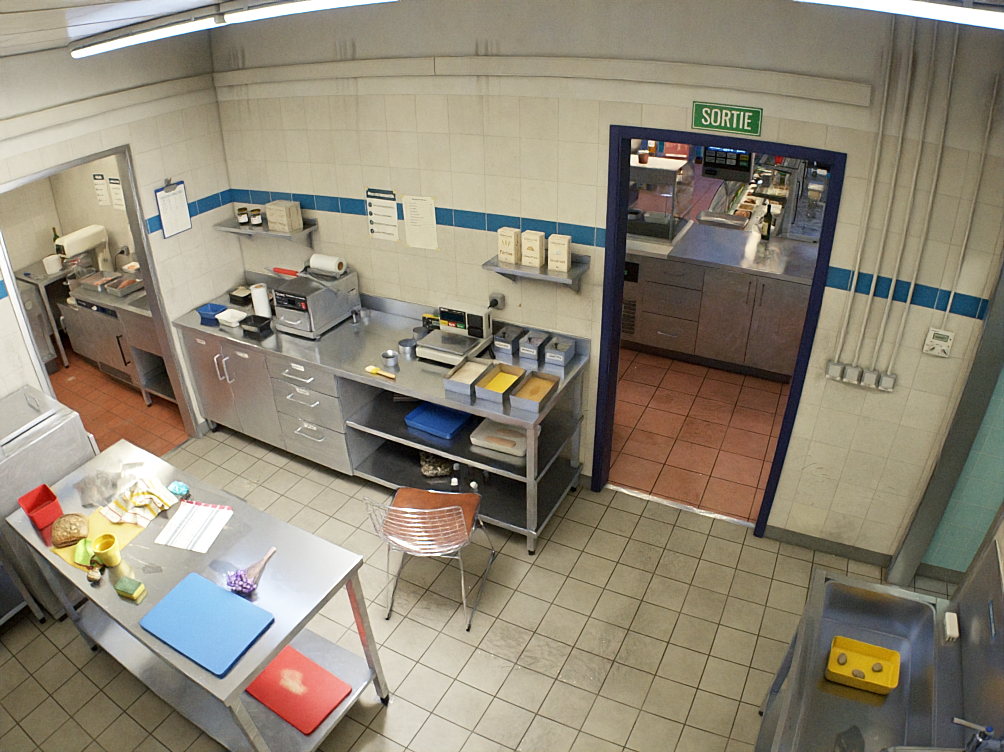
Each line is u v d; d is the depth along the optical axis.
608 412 3.552
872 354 2.679
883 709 1.691
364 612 2.274
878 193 2.371
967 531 2.784
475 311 3.385
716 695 2.550
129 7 1.565
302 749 2.108
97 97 2.989
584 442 3.677
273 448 4.209
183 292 3.940
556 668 2.728
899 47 2.070
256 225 3.918
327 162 3.611
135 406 4.673
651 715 2.488
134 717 2.376
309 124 3.544
